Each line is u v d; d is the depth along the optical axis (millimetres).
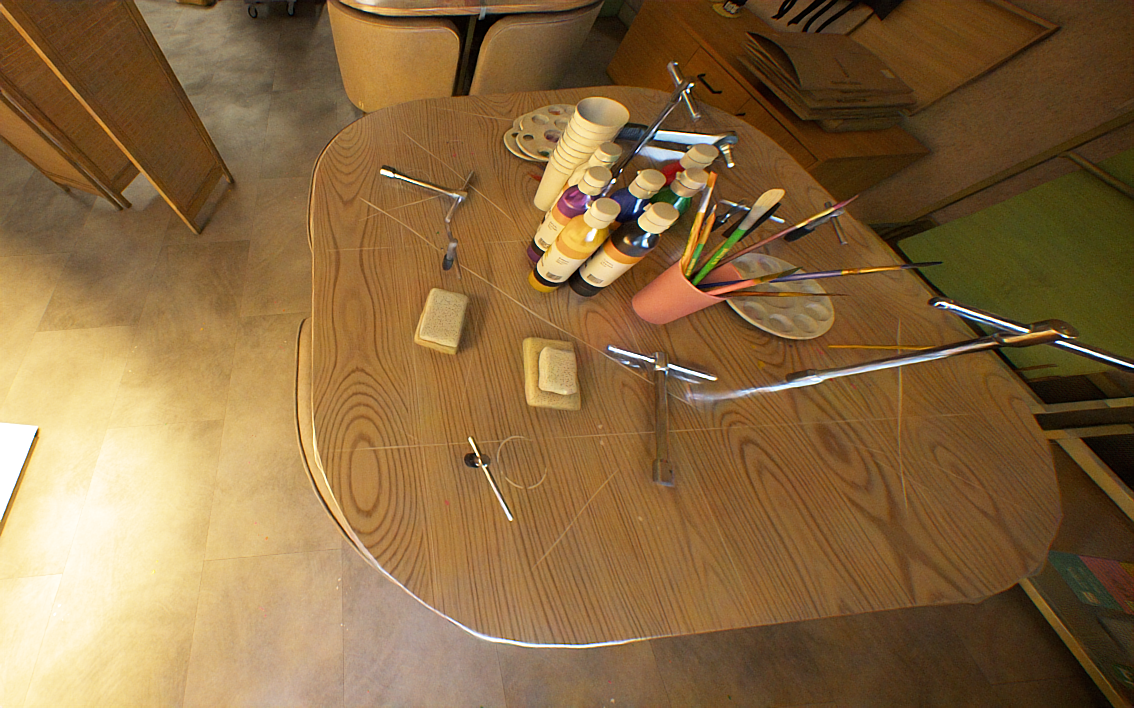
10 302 1375
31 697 833
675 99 436
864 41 1253
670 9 1648
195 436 1119
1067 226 874
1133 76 836
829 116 1148
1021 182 989
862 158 1137
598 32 2358
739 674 835
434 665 850
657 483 373
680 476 379
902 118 1155
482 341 459
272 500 1028
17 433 1010
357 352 454
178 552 969
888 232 1204
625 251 390
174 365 1237
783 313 463
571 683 832
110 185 1504
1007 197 1013
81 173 1401
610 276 433
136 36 1073
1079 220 860
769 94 1301
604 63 2167
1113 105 860
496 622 322
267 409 1157
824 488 371
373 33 996
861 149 1145
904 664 840
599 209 353
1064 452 829
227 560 958
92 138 1390
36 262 1470
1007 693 814
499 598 330
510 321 473
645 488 373
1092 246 845
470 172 594
